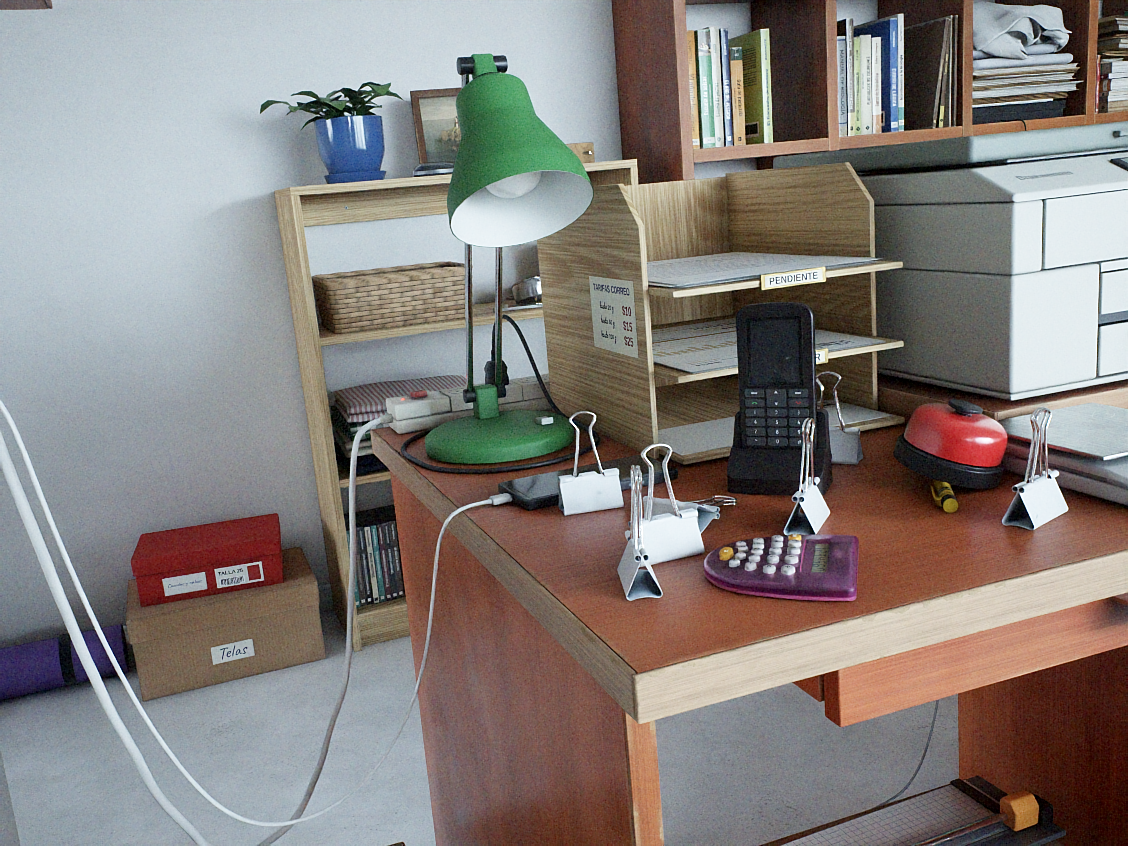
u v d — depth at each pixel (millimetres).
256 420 2571
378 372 2657
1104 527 752
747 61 2585
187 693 2318
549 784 839
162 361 2472
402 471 1129
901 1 2882
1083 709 1438
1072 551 713
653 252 1302
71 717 2258
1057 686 1475
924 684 724
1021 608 682
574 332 1182
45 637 2489
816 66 2610
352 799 1849
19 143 2295
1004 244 966
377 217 2569
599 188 1055
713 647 615
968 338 1028
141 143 2377
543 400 1295
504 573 809
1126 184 991
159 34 2353
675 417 1159
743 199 1291
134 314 2433
